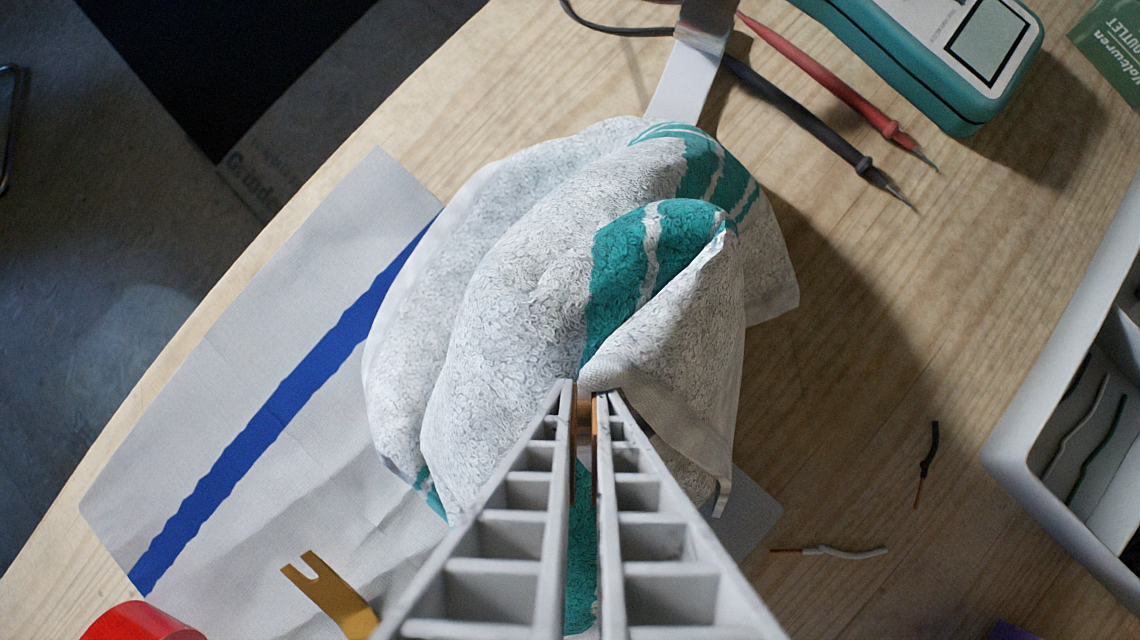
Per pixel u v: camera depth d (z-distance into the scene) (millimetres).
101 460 331
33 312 1273
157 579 318
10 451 1230
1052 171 321
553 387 171
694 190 244
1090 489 292
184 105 1310
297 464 322
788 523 306
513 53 348
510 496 121
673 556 106
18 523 1205
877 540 301
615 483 119
